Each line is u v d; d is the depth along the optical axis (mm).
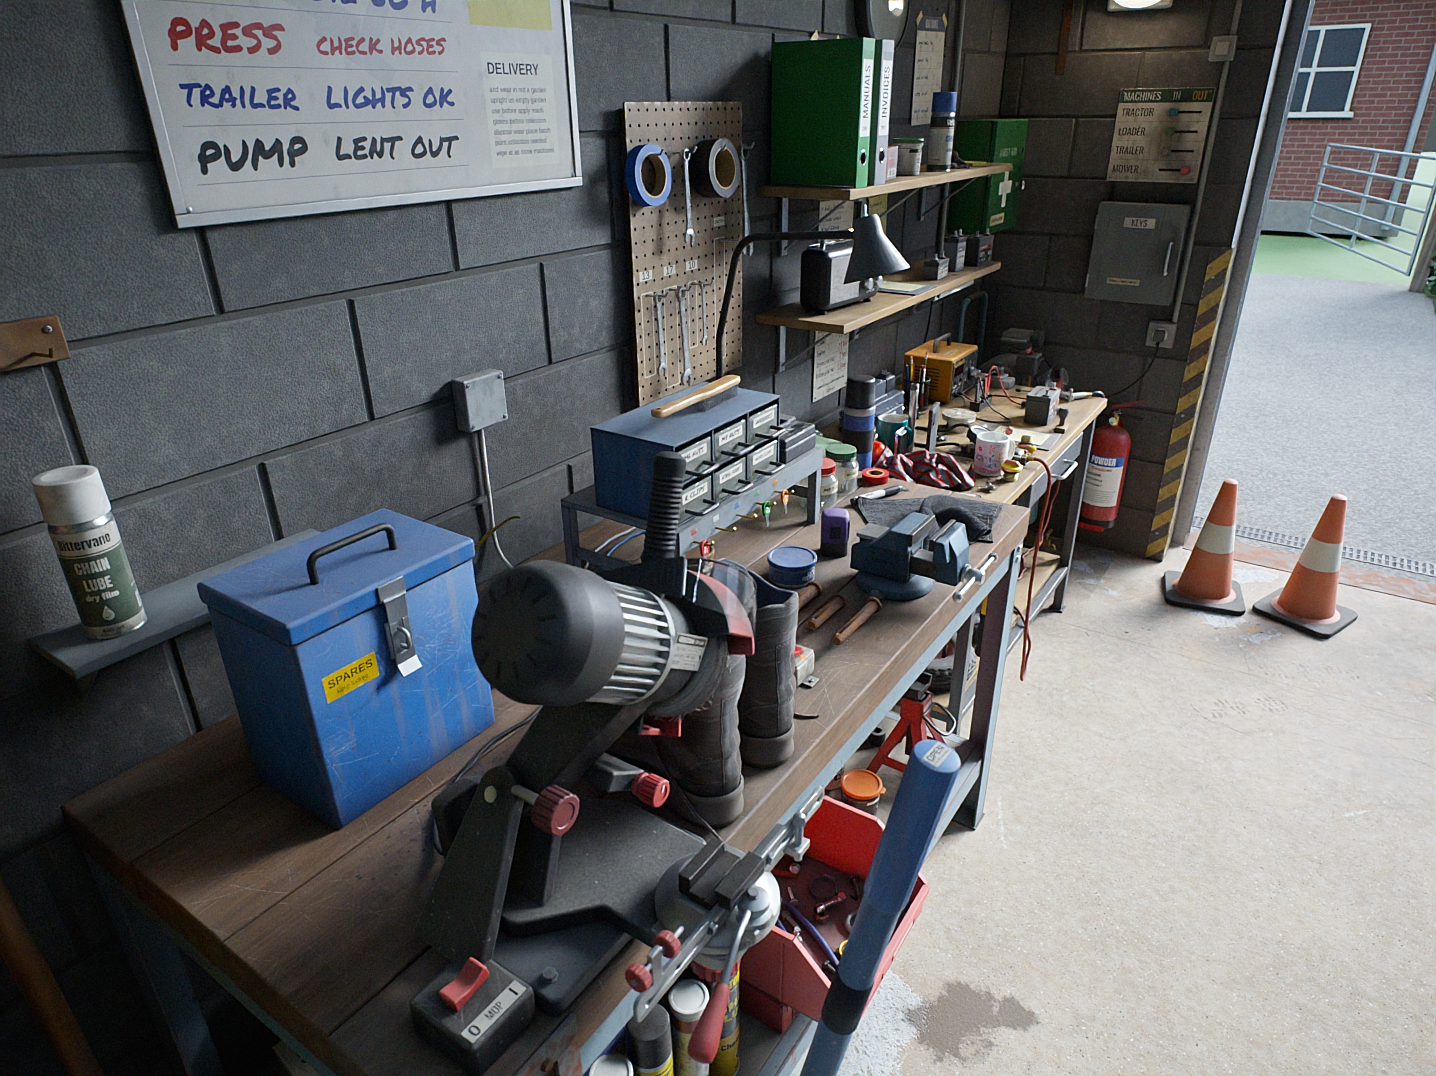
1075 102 3175
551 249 1648
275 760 1125
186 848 1075
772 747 1174
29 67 965
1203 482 4332
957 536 1549
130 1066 1336
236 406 1236
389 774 1142
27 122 975
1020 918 2023
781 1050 1514
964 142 3033
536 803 856
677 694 915
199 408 1195
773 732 1167
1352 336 6962
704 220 1965
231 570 1089
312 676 1013
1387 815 2301
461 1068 824
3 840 1122
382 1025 864
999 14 3110
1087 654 2988
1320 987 1858
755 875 867
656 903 913
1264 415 5242
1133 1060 1721
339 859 1057
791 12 2094
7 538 1054
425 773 1192
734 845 1097
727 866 888
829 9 2223
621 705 873
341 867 1045
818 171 2077
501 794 897
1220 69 2909
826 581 1660
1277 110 3026
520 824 965
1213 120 2952
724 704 1021
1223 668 2905
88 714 1170
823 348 2604
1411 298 8258
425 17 1323
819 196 2055
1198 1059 1721
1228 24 2857
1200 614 3213
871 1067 1714
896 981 1882
